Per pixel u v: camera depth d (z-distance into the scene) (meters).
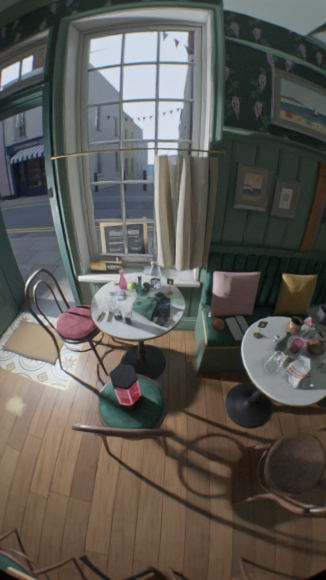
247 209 1.256
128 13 0.531
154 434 0.489
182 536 0.410
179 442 1.030
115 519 0.507
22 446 0.817
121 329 1.023
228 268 1.431
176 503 0.638
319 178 1.064
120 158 1.301
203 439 1.042
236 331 1.330
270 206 1.250
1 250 1.729
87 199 1.474
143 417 0.828
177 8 0.493
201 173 1.065
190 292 1.698
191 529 0.455
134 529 0.454
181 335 1.894
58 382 1.364
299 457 0.550
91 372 1.494
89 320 1.398
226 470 0.820
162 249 1.356
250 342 0.946
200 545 0.332
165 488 0.736
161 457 0.934
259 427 1.066
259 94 0.837
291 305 1.383
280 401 0.647
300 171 1.081
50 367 1.475
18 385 1.252
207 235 1.365
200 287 1.664
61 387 1.330
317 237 1.341
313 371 0.740
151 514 0.564
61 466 0.778
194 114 1.098
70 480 0.703
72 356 1.611
